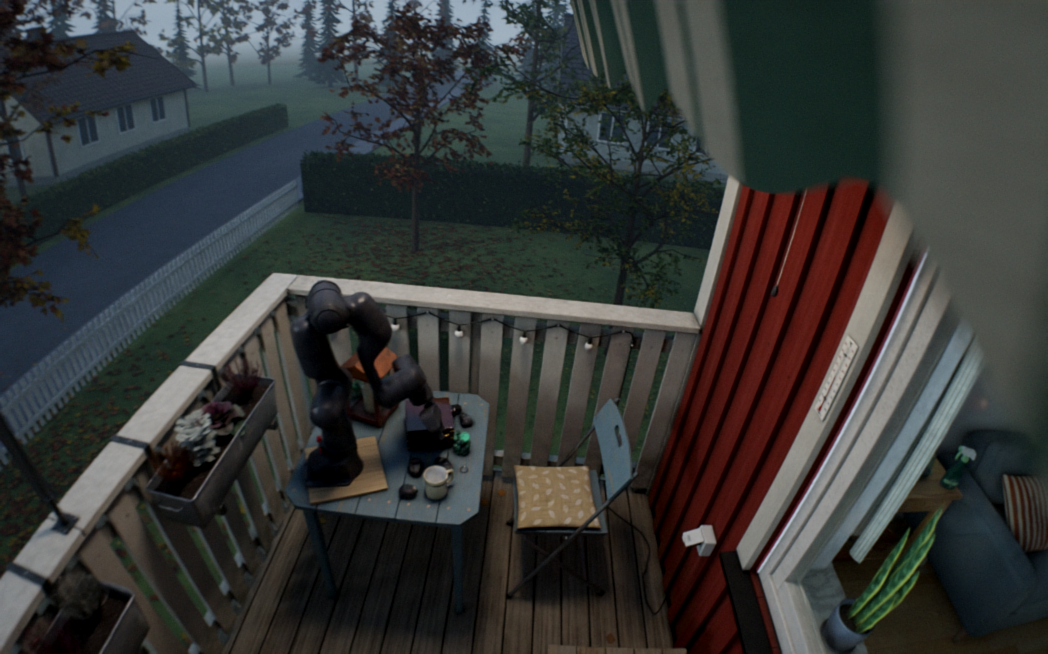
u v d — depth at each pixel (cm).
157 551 133.7
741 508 159.1
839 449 114.1
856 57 8.4
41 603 88.6
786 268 147.1
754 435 157.6
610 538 245.2
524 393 239.3
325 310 137.3
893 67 7.2
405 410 195.2
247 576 205.0
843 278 116.2
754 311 163.3
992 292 5.7
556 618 205.6
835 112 9.9
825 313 121.6
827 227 124.9
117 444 126.0
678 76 23.0
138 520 125.5
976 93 5.2
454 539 176.1
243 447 154.1
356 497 168.6
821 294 122.7
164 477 132.9
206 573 161.3
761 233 164.3
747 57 14.1
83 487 110.8
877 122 8.3
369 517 163.3
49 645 77.0
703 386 204.8
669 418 242.6
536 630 200.1
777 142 13.7
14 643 72.9
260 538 205.5
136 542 123.9
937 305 86.3
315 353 146.7
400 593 209.6
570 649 151.6
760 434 149.3
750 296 172.1
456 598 197.7
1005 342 5.5
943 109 6.0
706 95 19.5
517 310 214.7
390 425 201.7
